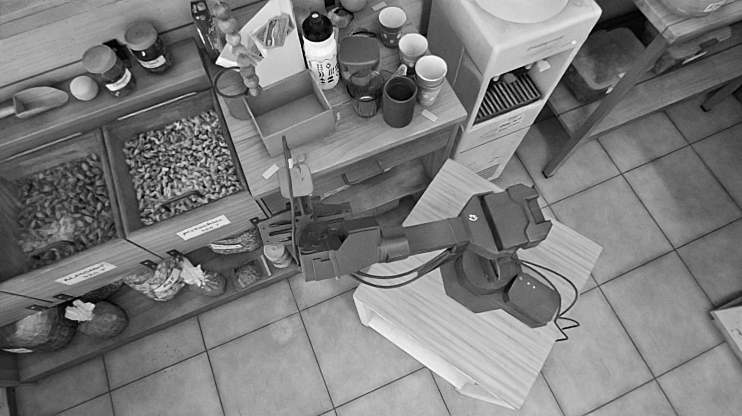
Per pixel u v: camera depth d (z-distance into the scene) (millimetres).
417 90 976
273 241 661
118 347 1650
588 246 1064
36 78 979
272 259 1536
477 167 1633
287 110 1016
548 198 1857
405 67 1000
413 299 1023
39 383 1609
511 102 1297
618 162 1916
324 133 990
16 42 886
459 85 1214
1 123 969
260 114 1008
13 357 1543
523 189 637
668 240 1782
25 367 1545
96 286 1058
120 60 942
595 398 1565
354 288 1730
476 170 1661
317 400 1577
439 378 1599
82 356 1559
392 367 1615
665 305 1683
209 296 1632
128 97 989
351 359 1628
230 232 1097
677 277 1723
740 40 1761
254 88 897
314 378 1605
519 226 622
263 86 1045
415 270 654
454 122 1021
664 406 1550
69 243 882
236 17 1057
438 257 639
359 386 1592
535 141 1961
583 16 990
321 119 934
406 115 951
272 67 1003
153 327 1595
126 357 1640
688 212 1824
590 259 1052
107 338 1550
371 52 948
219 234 1081
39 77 980
